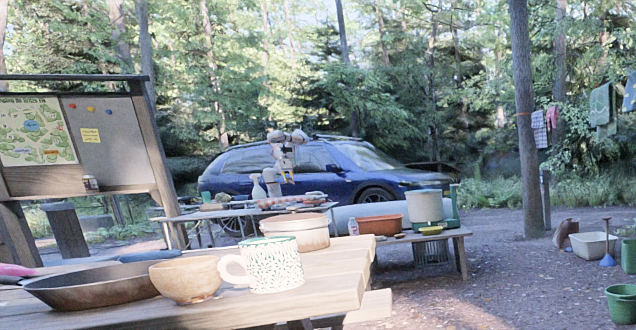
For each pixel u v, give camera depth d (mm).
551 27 9632
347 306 695
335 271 827
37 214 10965
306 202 3353
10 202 2729
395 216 3649
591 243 3940
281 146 3022
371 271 3391
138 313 624
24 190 2783
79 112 2788
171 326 616
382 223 3356
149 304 669
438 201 3532
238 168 7021
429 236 3332
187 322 622
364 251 1027
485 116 20403
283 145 2933
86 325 584
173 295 637
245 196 5381
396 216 3651
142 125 2901
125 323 596
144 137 2919
